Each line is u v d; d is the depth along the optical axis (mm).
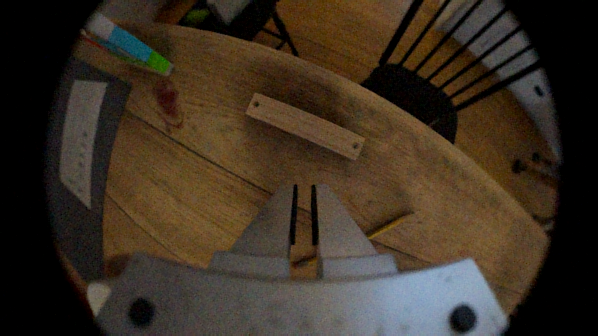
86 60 223
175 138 222
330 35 932
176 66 216
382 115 211
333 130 191
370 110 211
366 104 211
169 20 958
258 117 193
